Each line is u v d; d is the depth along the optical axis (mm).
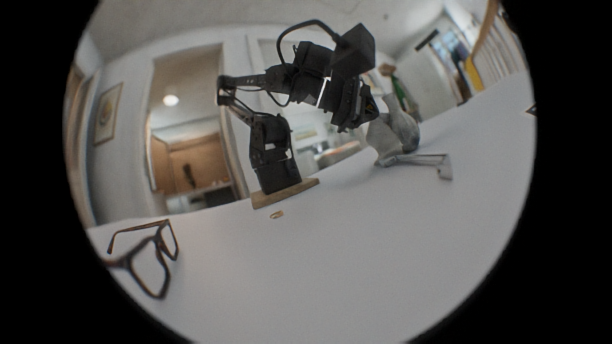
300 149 4994
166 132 2472
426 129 311
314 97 235
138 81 581
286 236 109
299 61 235
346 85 229
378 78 1998
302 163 1648
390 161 201
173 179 1878
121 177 343
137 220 143
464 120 145
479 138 63
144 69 616
